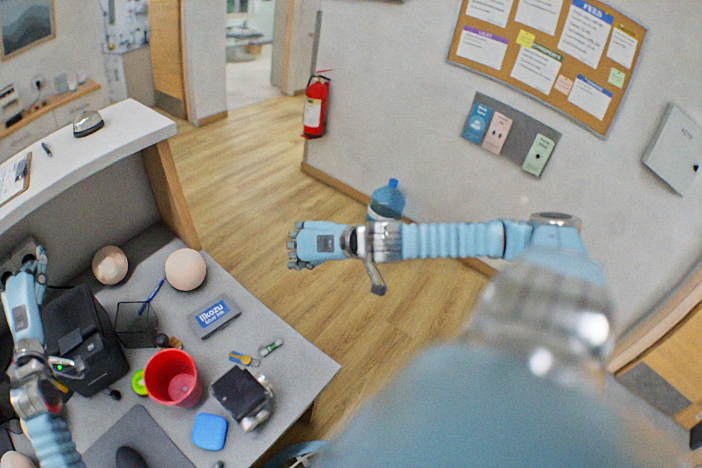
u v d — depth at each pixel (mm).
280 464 792
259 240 1821
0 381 248
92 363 394
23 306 261
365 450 71
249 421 395
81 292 458
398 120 1690
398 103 1625
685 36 400
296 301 1550
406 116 1643
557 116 1111
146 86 3005
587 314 130
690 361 844
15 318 247
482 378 76
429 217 1933
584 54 848
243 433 463
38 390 210
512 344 122
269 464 791
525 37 987
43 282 311
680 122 615
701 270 740
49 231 494
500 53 1112
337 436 113
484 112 1336
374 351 1405
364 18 1414
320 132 1977
